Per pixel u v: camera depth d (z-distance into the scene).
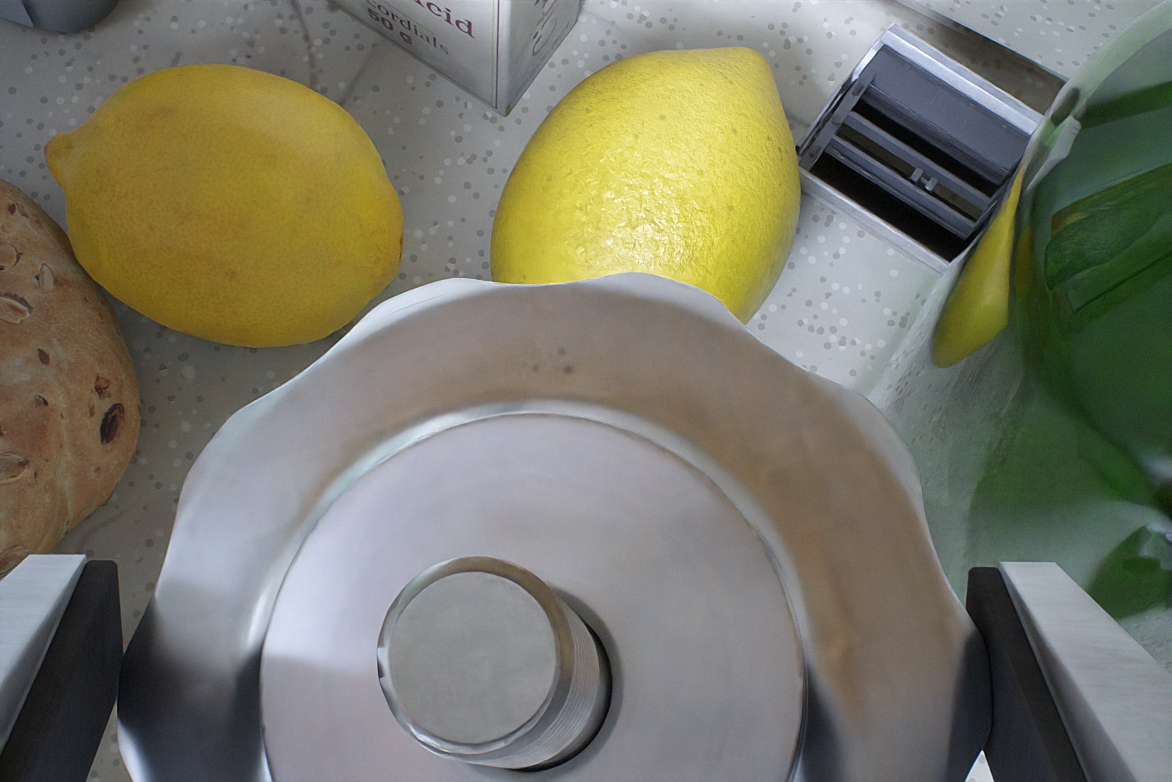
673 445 0.129
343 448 0.132
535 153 0.413
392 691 0.100
